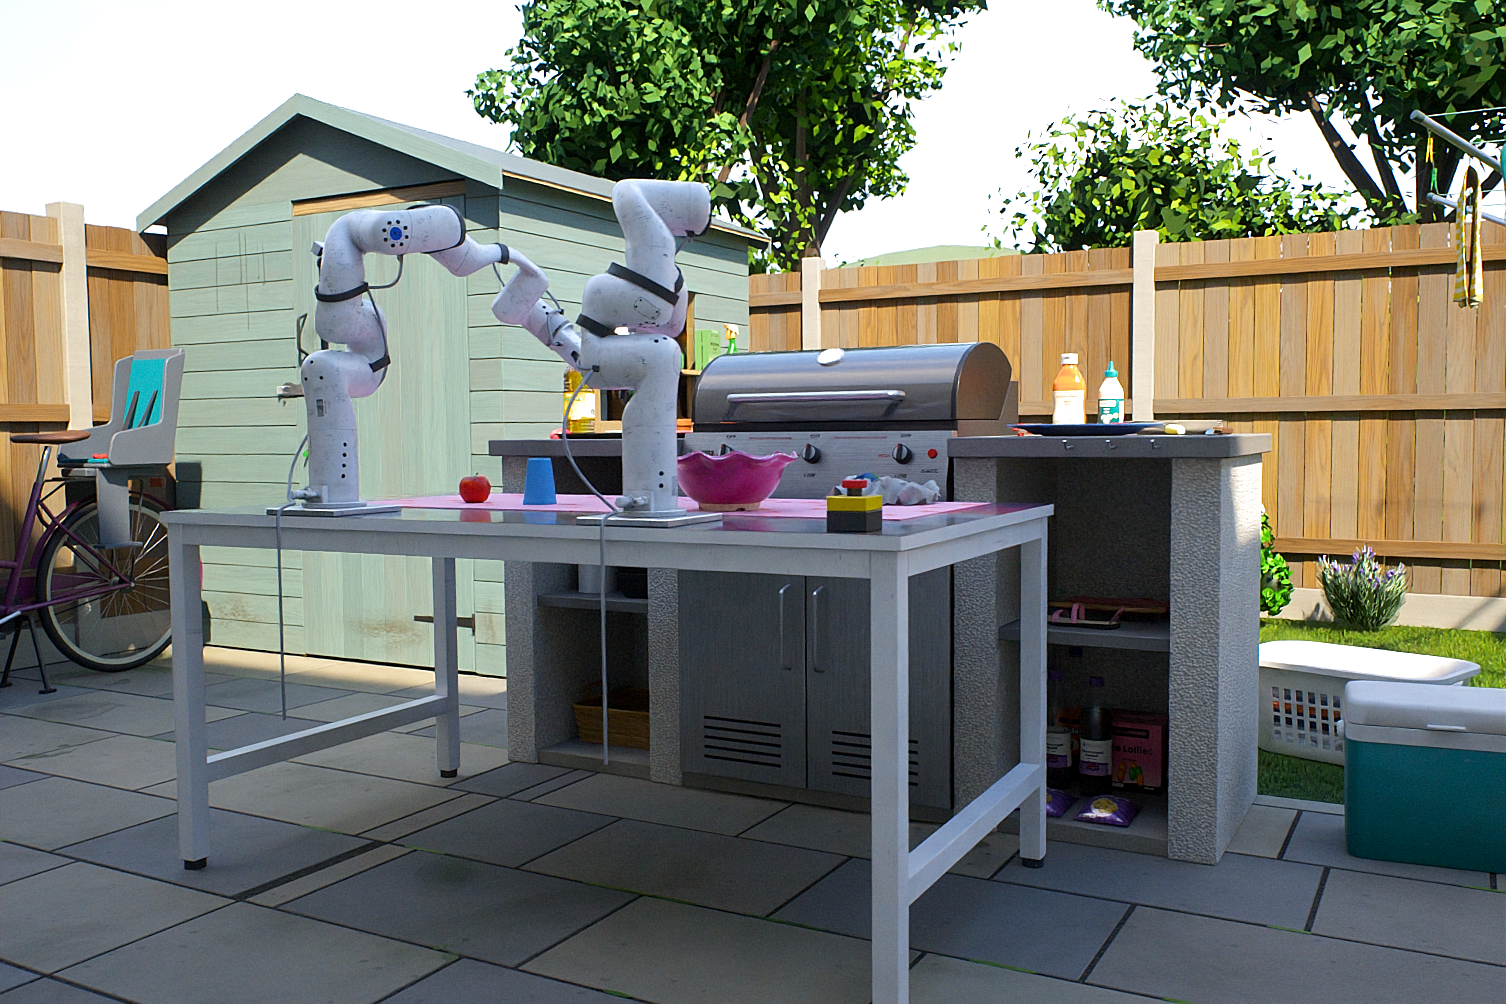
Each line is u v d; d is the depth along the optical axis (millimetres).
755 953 2274
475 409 4785
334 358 2546
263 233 5281
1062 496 3305
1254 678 3123
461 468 4832
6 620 4544
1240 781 2961
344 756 3682
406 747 3780
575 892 2582
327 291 2528
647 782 3383
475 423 4802
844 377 3130
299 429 5241
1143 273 6287
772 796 3221
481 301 4741
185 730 2715
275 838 2945
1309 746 3536
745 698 3210
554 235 4958
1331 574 5623
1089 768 3048
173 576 2704
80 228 5270
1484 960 2216
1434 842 2678
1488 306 5613
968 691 2941
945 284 6784
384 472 5025
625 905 2516
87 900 2564
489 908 2500
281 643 2492
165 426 5012
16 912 2504
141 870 2737
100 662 4948
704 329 5687
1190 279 6197
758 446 3180
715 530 2071
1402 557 5835
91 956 2291
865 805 3096
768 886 2604
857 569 1967
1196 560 2680
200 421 5536
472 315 4766
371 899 2555
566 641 3684
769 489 2496
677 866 2728
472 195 4733
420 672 4956
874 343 7033
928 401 3002
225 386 5446
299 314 5203
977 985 2134
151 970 2226
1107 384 3231
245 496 5425
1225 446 2611
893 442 3008
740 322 6230
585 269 5136
